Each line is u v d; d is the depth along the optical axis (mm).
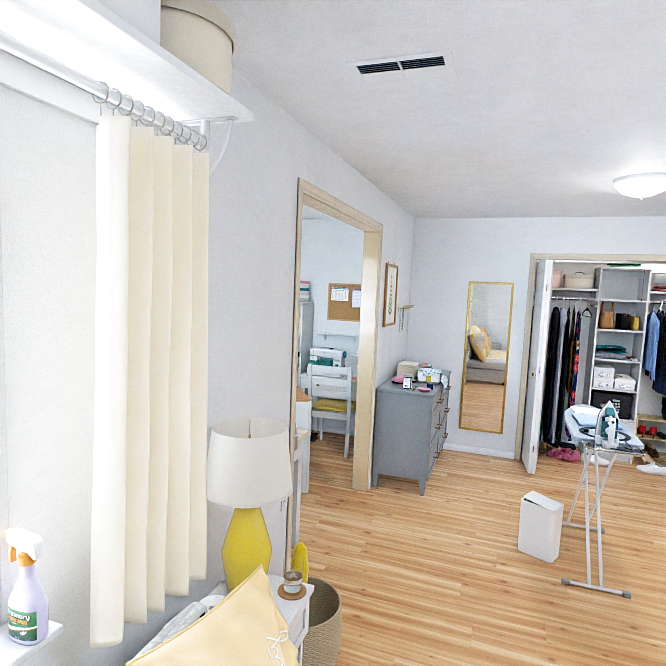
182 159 1177
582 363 5459
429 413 3958
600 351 5196
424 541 3305
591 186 3372
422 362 5276
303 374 5251
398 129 2346
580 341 5448
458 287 5088
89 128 1184
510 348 4965
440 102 1991
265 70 1761
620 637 2444
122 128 985
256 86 1906
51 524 1163
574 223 4681
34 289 1077
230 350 1872
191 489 1323
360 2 1319
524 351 4909
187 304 1208
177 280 1204
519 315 4911
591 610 2646
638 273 5204
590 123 2160
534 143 2475
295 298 2389
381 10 1353
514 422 5009
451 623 2496
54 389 1144
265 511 2265
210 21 1107
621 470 4838
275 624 1152
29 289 1066
